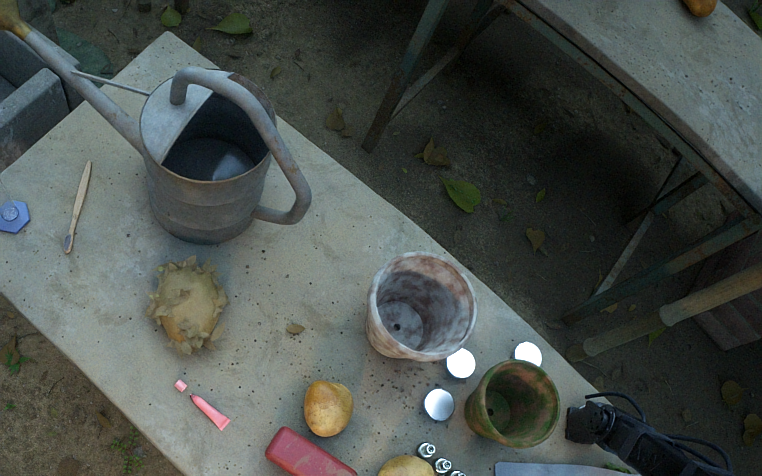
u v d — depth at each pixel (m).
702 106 0.904
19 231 0.989
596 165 1.714
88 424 1.563
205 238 0.950
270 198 0.994
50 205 0.998
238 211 0.883
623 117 1.758
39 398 1.579
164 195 0.858
